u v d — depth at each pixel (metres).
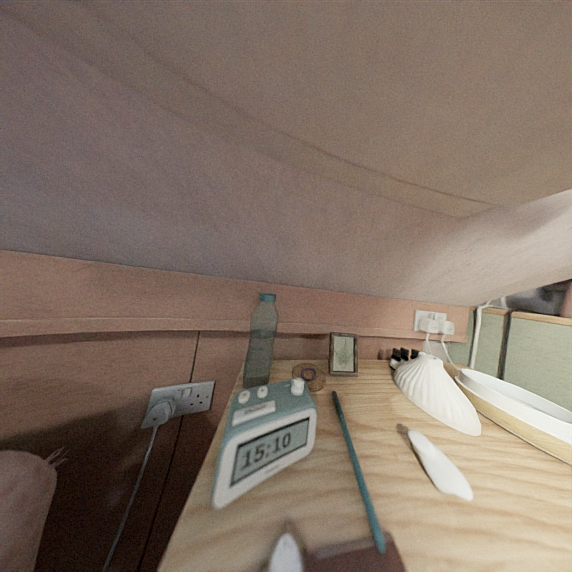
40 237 0.268
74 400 0.362
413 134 0.144
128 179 0.200
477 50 0.108
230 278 0.360
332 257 0.324
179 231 0.255
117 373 0.372
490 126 0.142
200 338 0.407
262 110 0.139
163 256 0.299
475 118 0.136
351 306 0.456
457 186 0.201
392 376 0.396
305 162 0.181
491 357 0.556
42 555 0.378
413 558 0.157
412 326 0.524
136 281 0.317
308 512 0.161
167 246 0.280
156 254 0.295
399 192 0.214
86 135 0.175
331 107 0.130
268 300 0.283
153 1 0.110
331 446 0.210
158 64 0.132
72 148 0.184
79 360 0.357
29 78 0.156
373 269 0.367
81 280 0.301
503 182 0.197
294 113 0.137
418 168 0.176
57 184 0.210
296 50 0.109
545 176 0.192
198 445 0.425
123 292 0.314
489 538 0.182
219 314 0.359
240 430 0.157
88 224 0.248
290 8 0.099
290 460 0.181
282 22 0.102
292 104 0.132
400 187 0.205
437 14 0.098
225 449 0.149
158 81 0.141
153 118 0.162
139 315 0.322
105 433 0.378
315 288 0.424
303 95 0.126
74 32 0.134
